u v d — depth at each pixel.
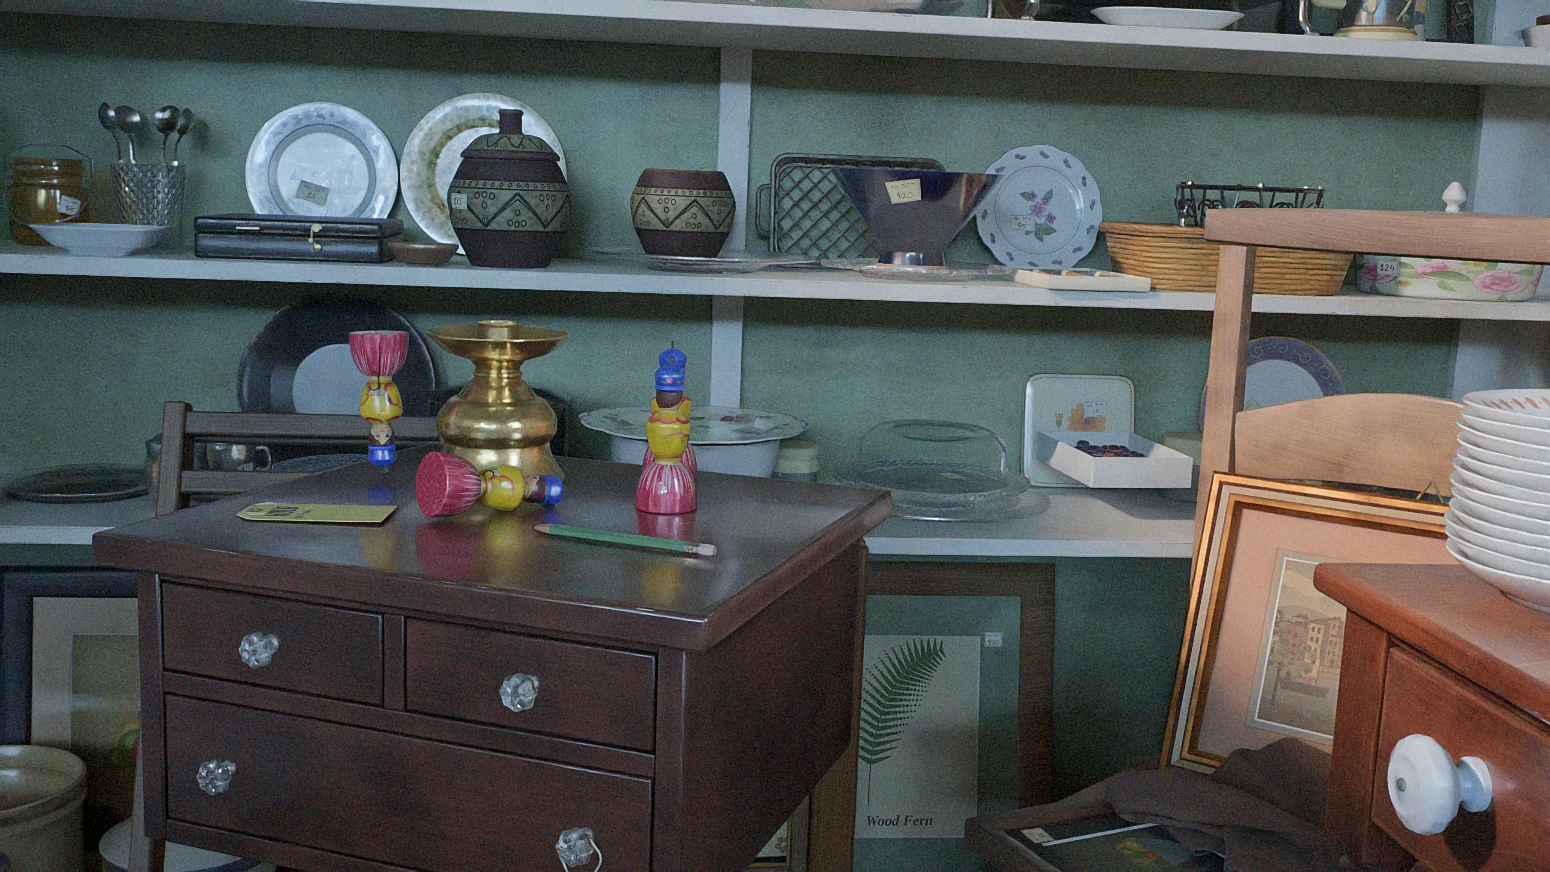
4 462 1.851
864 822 1.979
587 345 1.904
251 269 1.565
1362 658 0.869
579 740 0.890
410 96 1.832
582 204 1.875
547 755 0.896
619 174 1.874
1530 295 1.757
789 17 1.583
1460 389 2.020
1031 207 1.920
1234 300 1.459
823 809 1.523
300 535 0.976
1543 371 2.029
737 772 0.959
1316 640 1.339
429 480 1.032
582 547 0.974
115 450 1.863
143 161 1.811
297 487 1.122
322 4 1.553
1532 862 0.708
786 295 1.629
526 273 1.596
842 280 1.655
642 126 1.867
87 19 1.779
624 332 1.906
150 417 1.861
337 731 0.943
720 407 1.868
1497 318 1.721
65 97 1.790
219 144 1.817
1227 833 1.193
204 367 1.858
